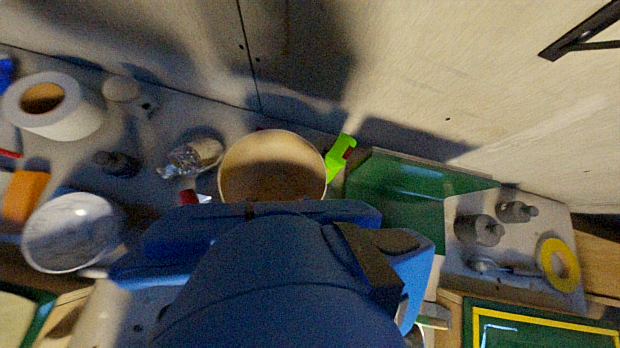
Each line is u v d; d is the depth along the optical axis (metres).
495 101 0.267
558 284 0.430
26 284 0.244
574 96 0.230
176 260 0.103
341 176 0.421
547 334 0.329
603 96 0.220
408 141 0.413
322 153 0.336
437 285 0.392
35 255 0.248
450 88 0.264
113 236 0.266
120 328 0.287
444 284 0.395
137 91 0.327
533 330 0.327
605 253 0.468
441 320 0.180
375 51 0.238
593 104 0.233
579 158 0.336
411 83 0.271
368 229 0.092
